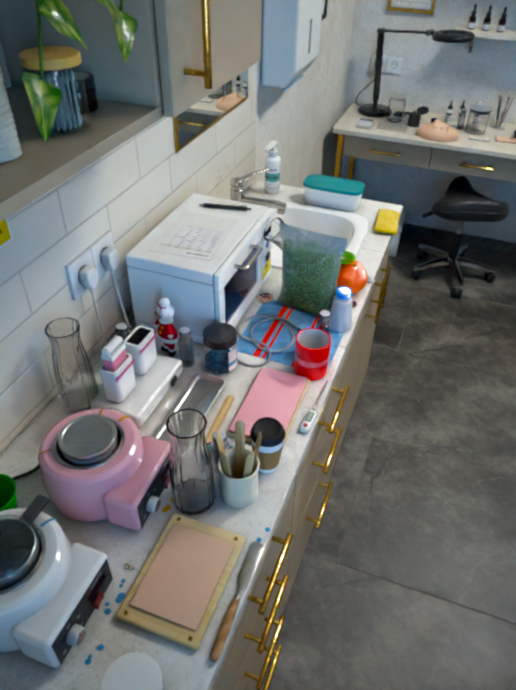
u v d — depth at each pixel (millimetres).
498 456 2298
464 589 1867
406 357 2756
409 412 2475
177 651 862
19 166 679
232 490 1024
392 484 2182
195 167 1666
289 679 1648
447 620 1788
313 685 1638
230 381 1318
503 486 2185
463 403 2524
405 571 1911
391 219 1920
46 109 563
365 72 3217
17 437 1173
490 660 1700
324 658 1694
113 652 859
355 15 3066
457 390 2587
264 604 1021
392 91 3228
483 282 3279
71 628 830
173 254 1324
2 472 1108
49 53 712
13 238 1033
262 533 1018
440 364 2722
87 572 868
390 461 2267
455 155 2884
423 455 2294
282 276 1514
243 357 1384
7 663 844
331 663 1684
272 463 1091
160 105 860
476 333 2912
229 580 949
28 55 703
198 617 885
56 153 712
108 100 877
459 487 2178
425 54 3061
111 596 924
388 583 1877
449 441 2353
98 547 990
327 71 2825
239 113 1879
